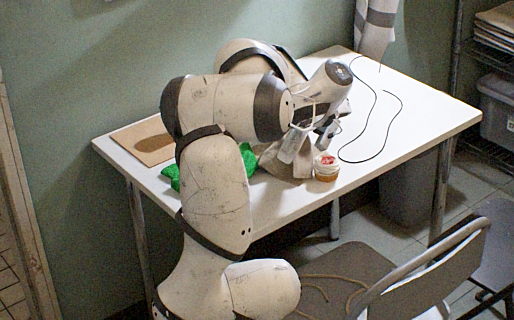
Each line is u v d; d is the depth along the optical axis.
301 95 1.522
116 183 2.167
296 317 1.841
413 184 2.709
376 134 2.011
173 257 2.435
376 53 2.465
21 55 1.816
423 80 2.883
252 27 2.242
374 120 2.072
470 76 3.080
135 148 1.992
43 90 1.895
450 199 2.975
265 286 1.269
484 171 3.128
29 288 2.158
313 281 1.948
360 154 1.933
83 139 2.034
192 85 1.220
